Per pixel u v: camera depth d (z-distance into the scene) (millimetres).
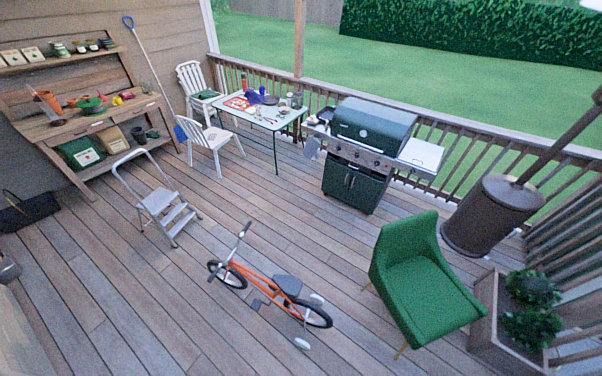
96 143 3006
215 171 3192
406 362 1700
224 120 4212
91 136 2930
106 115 2488
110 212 2650
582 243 1827
